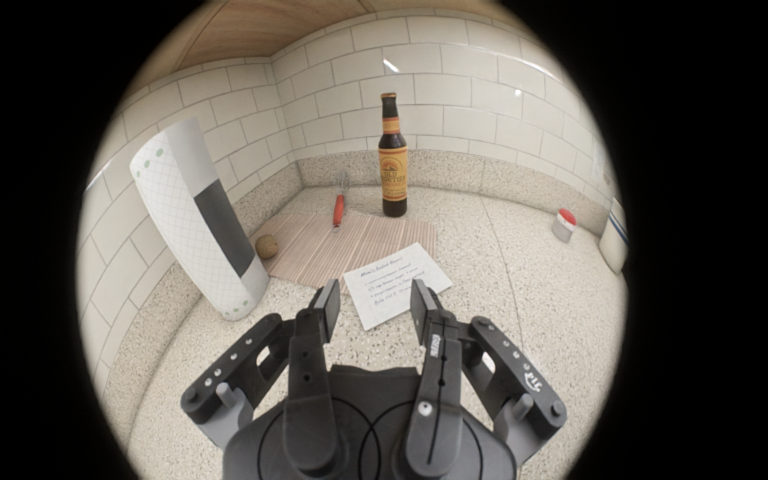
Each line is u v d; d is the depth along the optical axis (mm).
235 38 165
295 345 59
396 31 233
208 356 230
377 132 438
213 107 264
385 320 226
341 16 216
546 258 231
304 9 160
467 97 283
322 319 90
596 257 176
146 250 205
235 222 235
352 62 323
